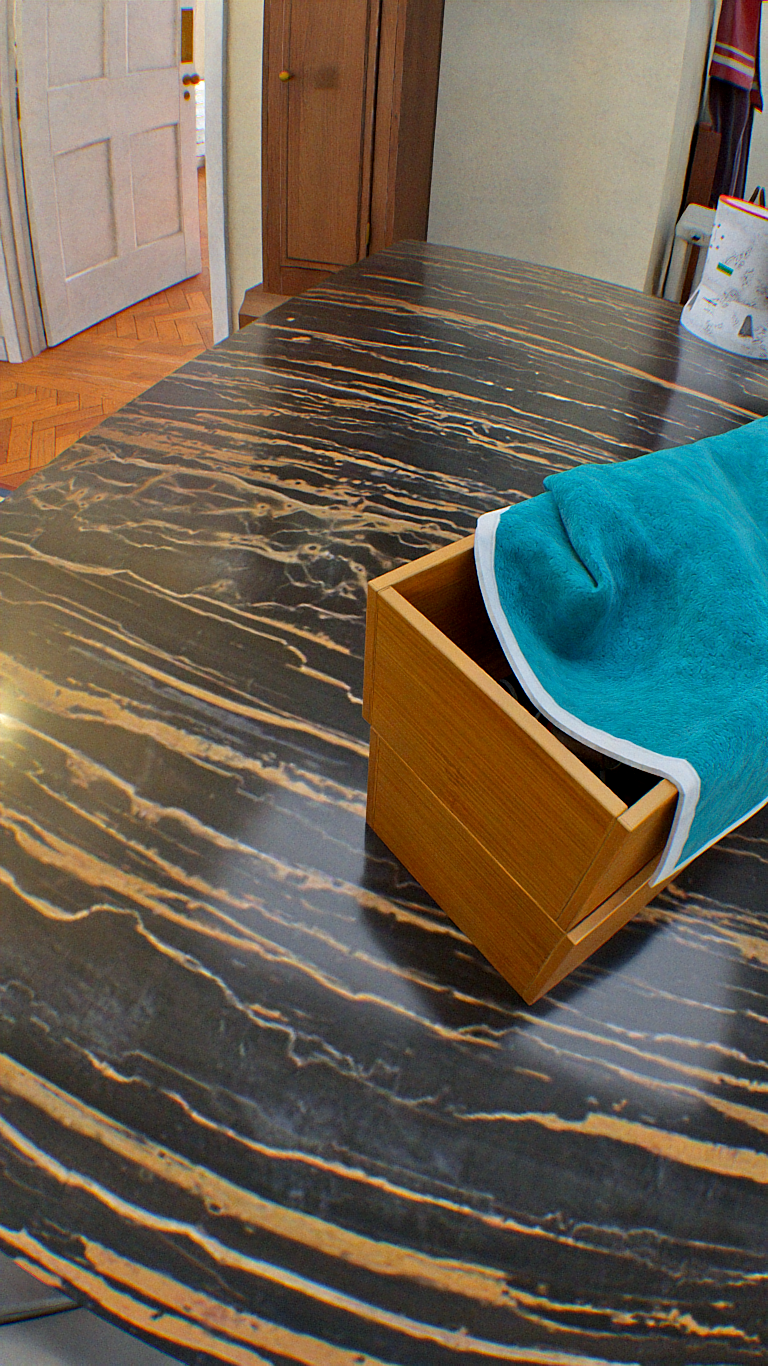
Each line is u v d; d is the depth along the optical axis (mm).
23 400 2142
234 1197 257
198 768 401
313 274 1506
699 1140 275
